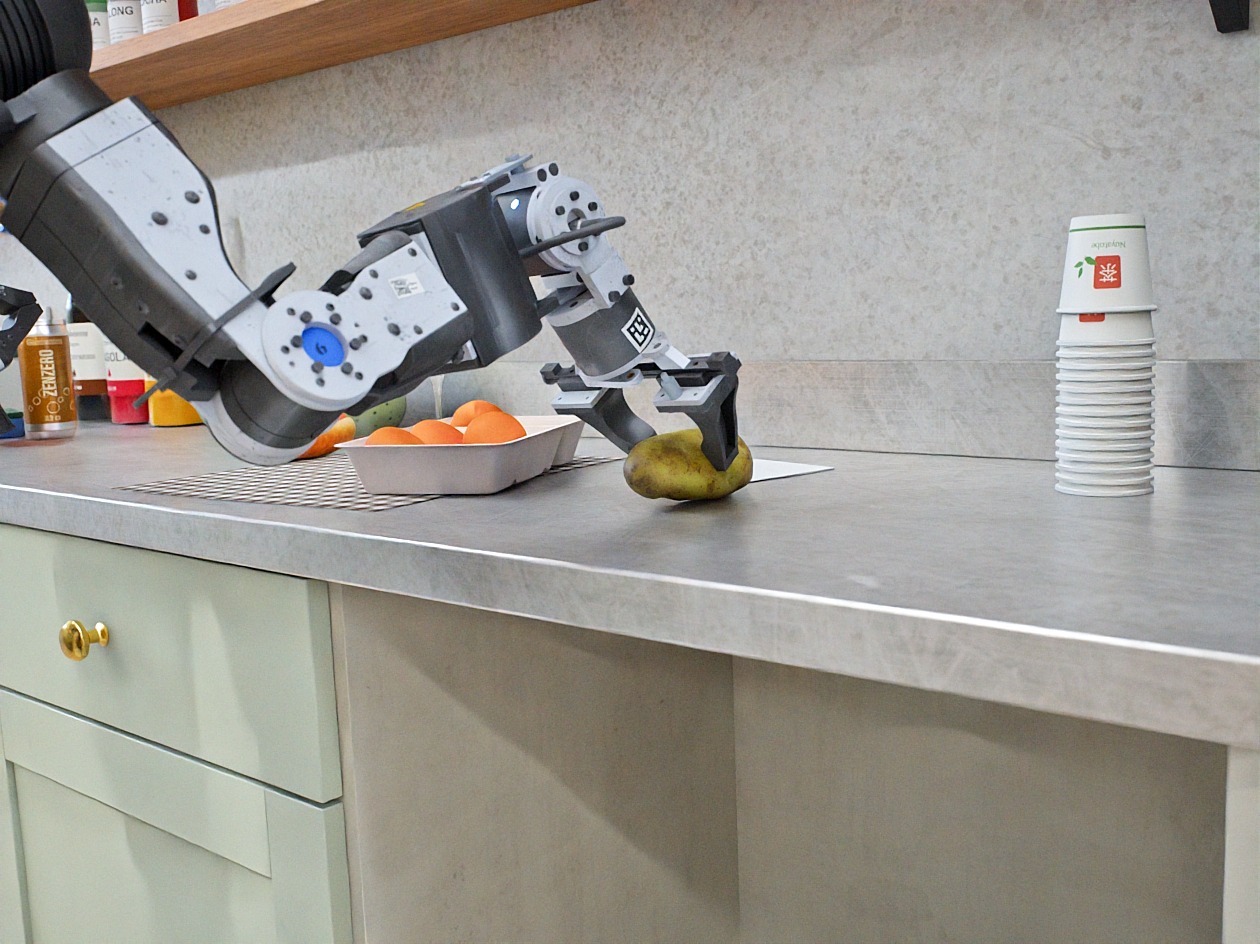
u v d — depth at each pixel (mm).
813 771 1163
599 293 747
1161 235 919
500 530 762
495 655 955
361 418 1339
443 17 1267
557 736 1016
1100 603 529
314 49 1394
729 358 748
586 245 733
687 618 609
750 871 1226
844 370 1085
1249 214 879
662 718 1125
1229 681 451
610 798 1073
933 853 1092
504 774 970
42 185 542
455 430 1020
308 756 854
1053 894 1025
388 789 880
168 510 910
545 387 1318
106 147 554
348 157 1501
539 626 992
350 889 875
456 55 1362
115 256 545
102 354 1732
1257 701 445
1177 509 745
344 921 871
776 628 576
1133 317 787
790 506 810
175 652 951
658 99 1196
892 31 1034
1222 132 884
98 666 1035
